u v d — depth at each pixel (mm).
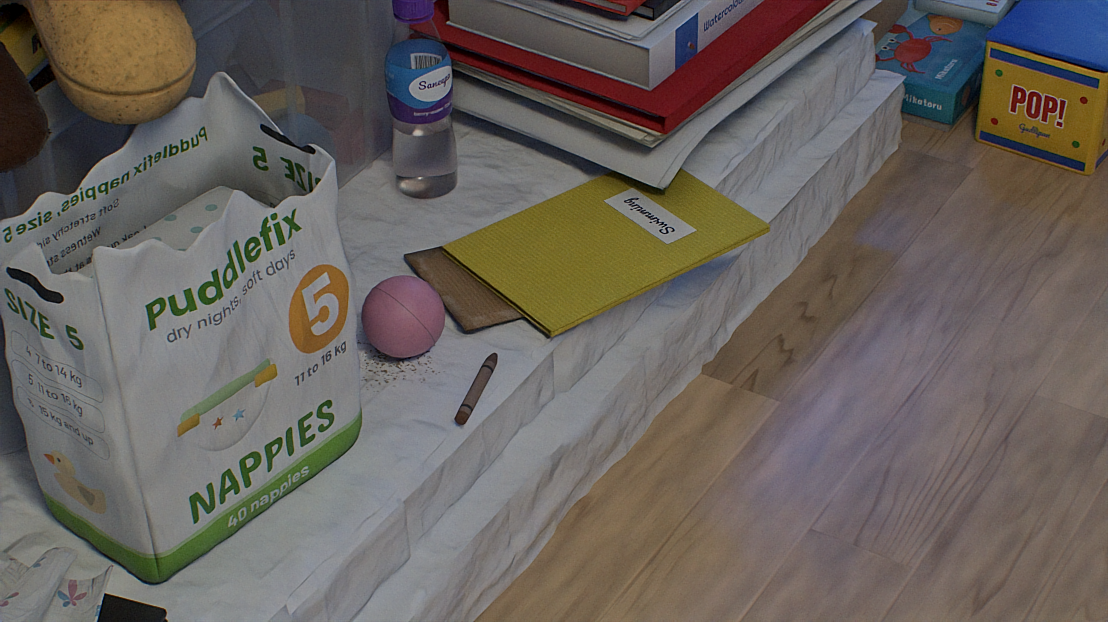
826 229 2086
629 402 1786
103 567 1481
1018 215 2102
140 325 1332
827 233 2085
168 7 1384
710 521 1742
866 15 2222
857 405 1862
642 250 1760
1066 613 1644
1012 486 1768
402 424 1596
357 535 1506
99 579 1400
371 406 1615
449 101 1800
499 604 1668
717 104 1867
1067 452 1803
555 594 1675
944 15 2336
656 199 1824
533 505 1680
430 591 1561
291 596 1455
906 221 2099
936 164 2184
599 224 1793
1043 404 1857
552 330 1669
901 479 1779
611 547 1719
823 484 1776
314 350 1476
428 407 1613
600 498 1769
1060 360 1908
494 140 1937
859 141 2100
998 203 2121
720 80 1838
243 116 1493
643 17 1814
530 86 1862
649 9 1809
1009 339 1935
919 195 2137
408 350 1632
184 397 1388
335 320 1481
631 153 1837
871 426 1838
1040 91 2132
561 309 1692
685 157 1818
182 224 1467
